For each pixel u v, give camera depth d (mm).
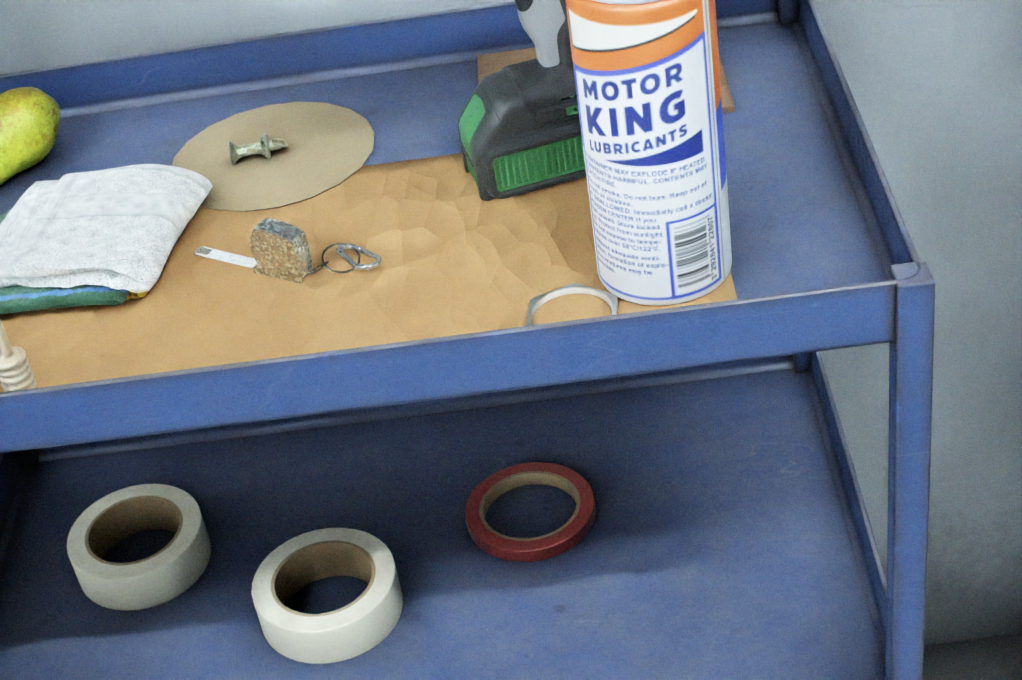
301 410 995
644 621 1289
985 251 1504
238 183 1208
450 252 1108
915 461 1032
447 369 981
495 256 1097
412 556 1377
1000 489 1674
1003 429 1628
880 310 968
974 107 1417
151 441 1531
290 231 1086
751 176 1135
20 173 1266
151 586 1356
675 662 1253
